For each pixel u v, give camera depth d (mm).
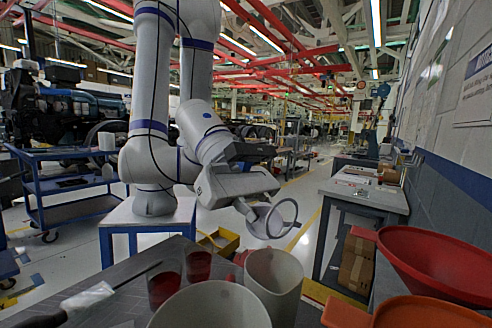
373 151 2940
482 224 421
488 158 447
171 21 671
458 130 659
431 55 1488
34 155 1929
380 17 3462
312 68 8235
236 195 359
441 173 744
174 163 517
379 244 244
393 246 276
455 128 691
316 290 1207
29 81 3295
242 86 13721
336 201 1359
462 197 537
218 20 725
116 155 3874
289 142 7793
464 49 759
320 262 1469
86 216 2201
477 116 525
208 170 355
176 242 681
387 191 1433
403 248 279
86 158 3993
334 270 1628
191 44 736
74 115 4018
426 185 922
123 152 491
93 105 4266
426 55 1753
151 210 895
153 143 520
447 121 795
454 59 866
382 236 276
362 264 1507
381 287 262
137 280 514
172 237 708
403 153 1516
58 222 2070
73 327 393
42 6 4615
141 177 502
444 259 262
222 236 1651
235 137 430
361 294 1402
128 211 919
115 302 451
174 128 5201
